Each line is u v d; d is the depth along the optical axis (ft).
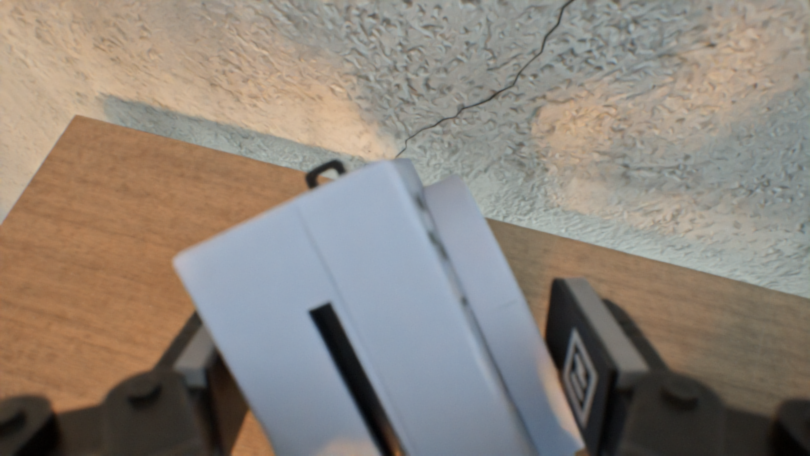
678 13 0.614
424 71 0.801
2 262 0.847
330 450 0.299
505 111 0.837
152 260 0.869
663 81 0.708
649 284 0.923
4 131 1.374
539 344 0.371
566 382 0.354
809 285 1.085
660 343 0.876
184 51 0.898
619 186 0.940
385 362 0.289
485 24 0.695
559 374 0.374
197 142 1.174
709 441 0.226
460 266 0.393
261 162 0.972
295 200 0.279
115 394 0.260
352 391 0.294
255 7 0.767
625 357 0.289
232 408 0.320
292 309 0.287
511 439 0.292
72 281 0.842
